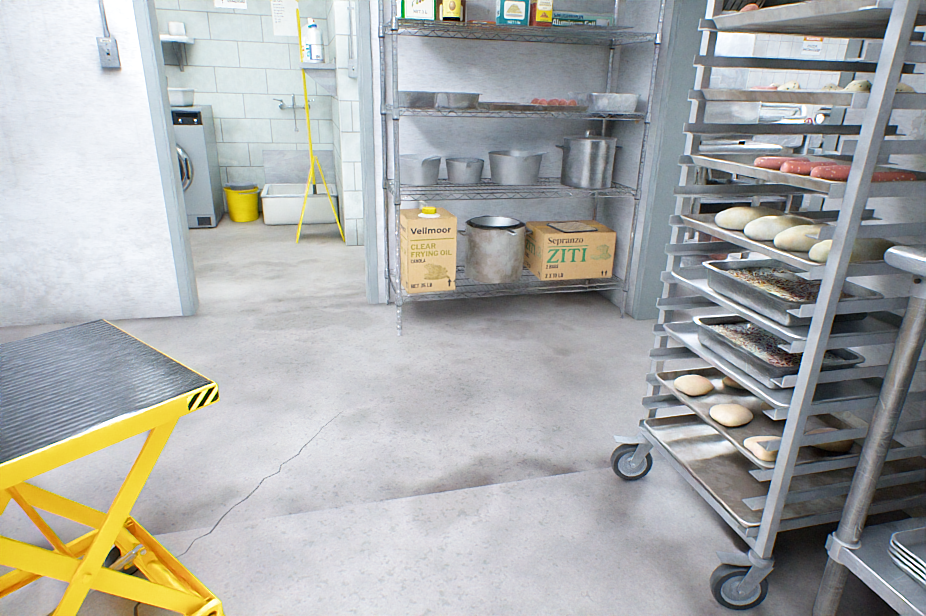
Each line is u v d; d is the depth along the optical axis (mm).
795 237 1256
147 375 1049
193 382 1028
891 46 955
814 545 1591
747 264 1530
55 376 1035
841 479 1528
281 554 1504
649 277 3028
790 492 1352
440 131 2996
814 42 6221
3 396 967
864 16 1078
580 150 2825
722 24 1324
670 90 2700
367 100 2847
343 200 4309
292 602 1368
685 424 1756
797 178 1140
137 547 1239
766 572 1327
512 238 2912
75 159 2630
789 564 1524
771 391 1322
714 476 1522
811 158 1492
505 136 3092
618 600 1399
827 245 1175
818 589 1450
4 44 2425
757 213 1463
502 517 1655
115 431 912
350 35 3841
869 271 1137
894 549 1188
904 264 1041
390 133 2937
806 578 1482
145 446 1000
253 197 4971
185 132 4420
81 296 2834
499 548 1544
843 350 1390
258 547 1524
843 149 1023
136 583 1057
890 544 1200
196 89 4662
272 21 4883
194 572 1443
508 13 2503
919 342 1074
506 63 2963
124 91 2587
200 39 4798
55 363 1083
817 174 1196
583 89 3112
